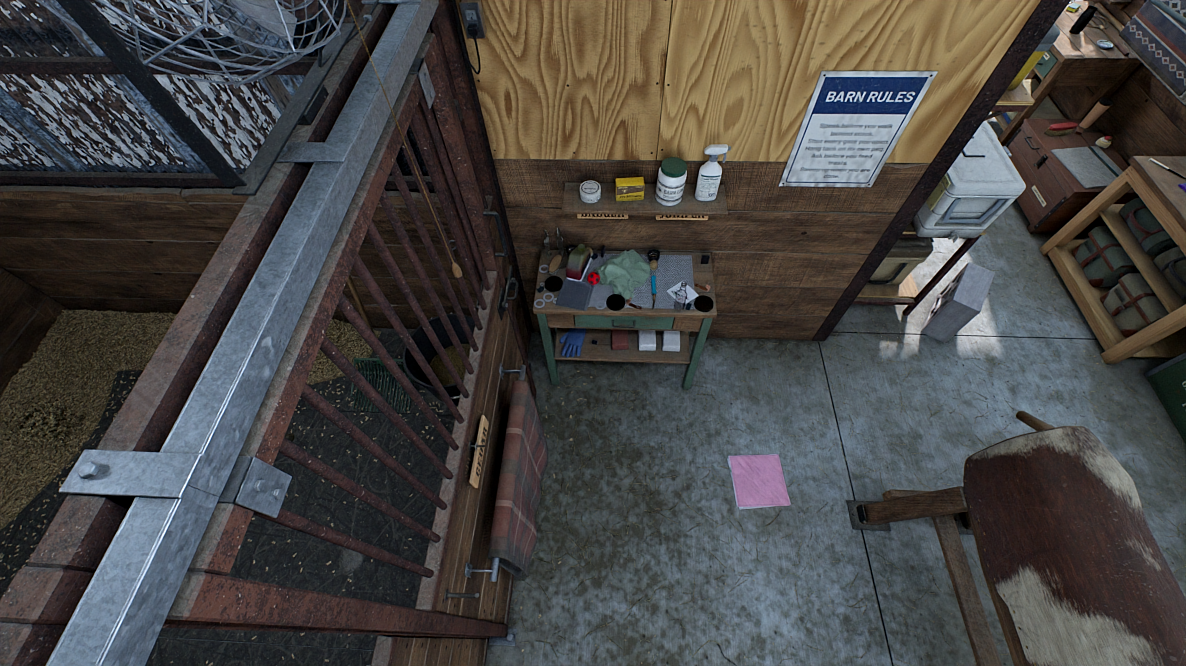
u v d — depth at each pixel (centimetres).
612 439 291.0
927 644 232.7
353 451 290.1
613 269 247.5
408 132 211.4
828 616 239.9
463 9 158.2
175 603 57.1
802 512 266.1
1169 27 291.6
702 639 236.3
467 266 166.2
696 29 164.2
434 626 137.2
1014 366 309.5
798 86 179.0
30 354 315.6
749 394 304.1
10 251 285.6
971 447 282.6
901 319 330.5
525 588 250.0
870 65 171.3
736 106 186.8
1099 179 334.4
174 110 65.7
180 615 56.5
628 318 244.0
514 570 217.3
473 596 146.5
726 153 204.7
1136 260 296.2
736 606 243.3
